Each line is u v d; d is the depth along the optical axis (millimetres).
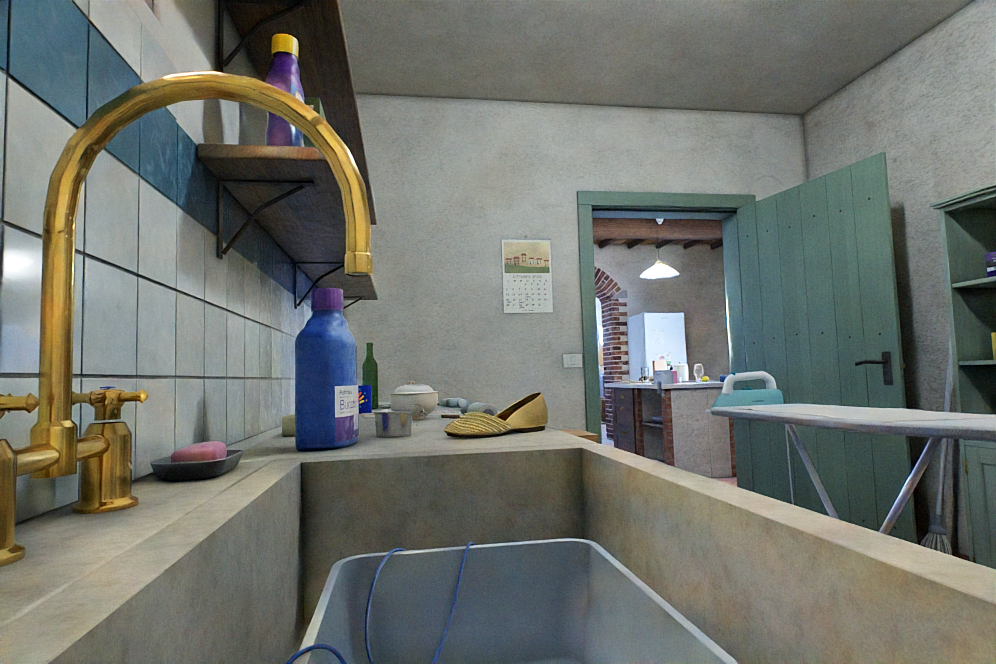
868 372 2936
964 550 2863
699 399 5608
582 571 720
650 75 3362
